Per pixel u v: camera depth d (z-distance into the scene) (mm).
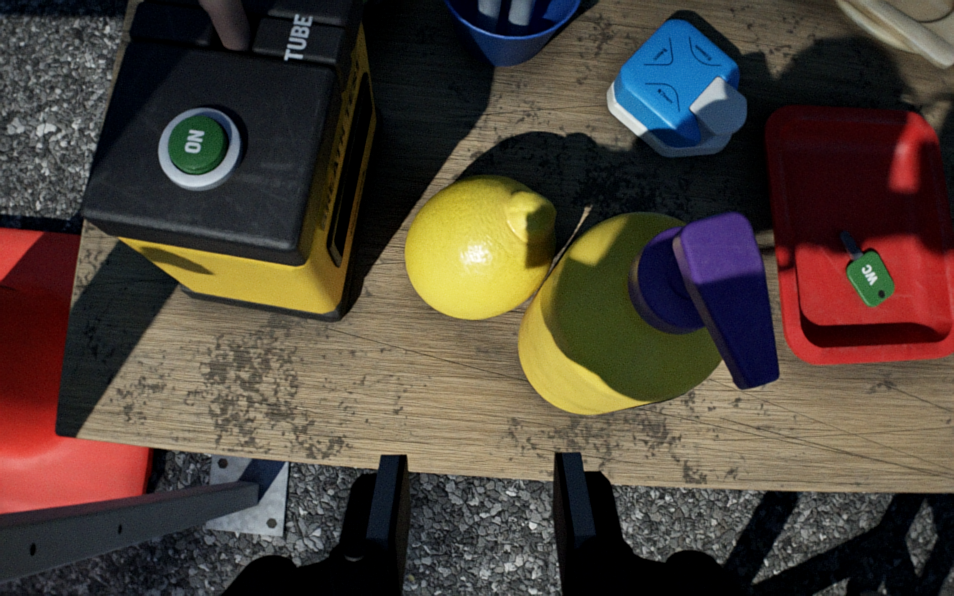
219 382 411
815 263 441
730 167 451
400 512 199
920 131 441
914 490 426
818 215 446
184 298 417
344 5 291
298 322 419
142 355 410
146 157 276
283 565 174
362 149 369
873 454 427
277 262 294
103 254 418
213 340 414
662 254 258
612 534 191
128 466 1081
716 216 228
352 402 414
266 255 284
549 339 322
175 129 269
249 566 174
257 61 285
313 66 286
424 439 413
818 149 453
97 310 412
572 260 303
